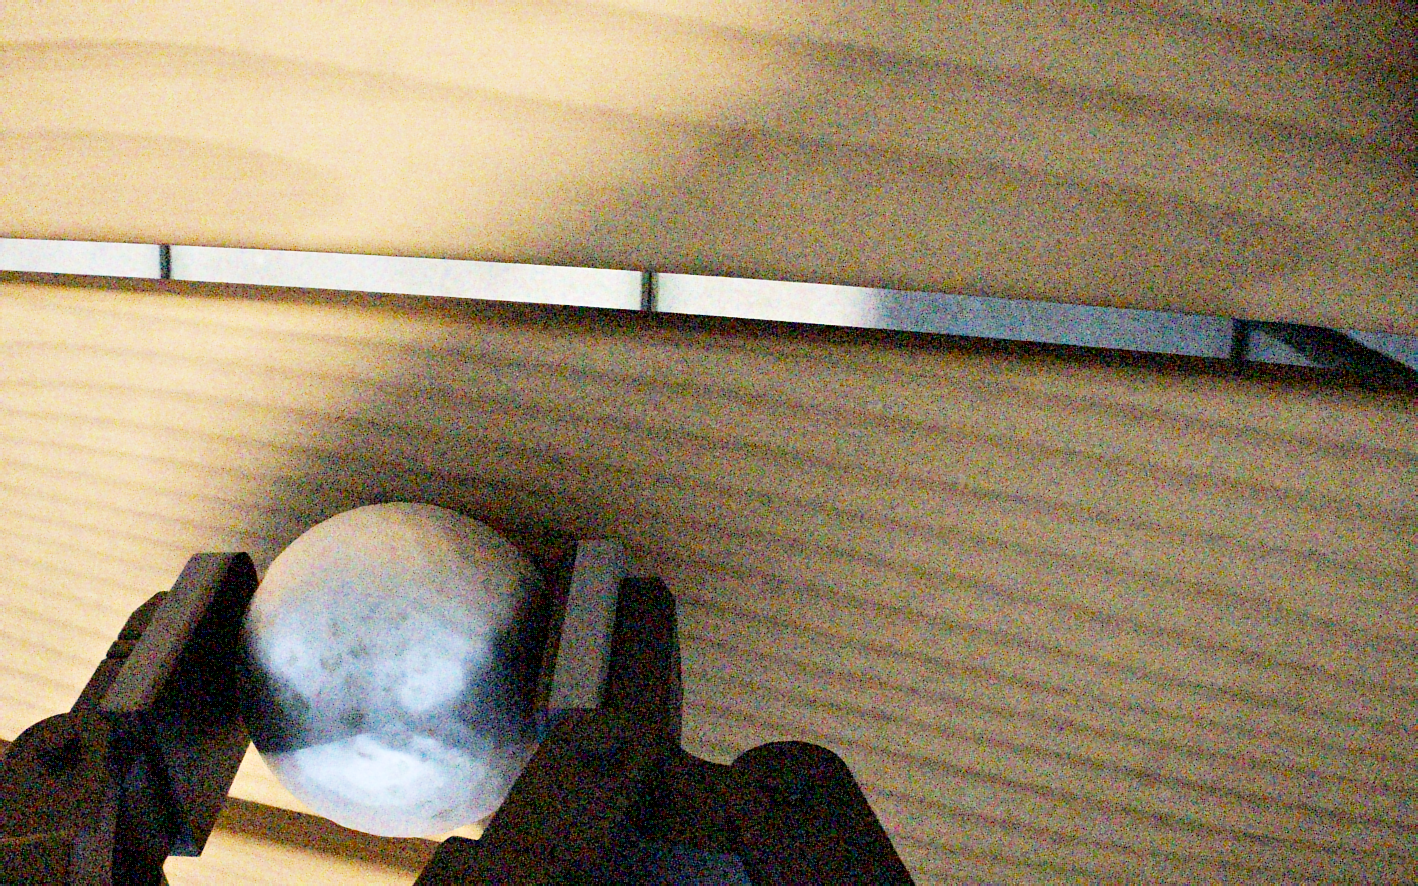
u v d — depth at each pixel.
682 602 0.183
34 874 0.110
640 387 0.178
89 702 0.150
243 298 0.192
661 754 0.131
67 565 0.207
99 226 0.192
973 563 0.172
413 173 0.179
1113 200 0.159
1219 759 0.170
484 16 0.172
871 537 0.175
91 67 0.187
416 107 0.176
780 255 0.170
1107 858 0.176
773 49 0.164
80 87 0.188
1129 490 0.166
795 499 0.176
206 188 0.186
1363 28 0.147
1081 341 0.884
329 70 0.178
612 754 0.130
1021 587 0.171
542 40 0.171
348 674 0.149
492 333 0.181
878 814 0.183
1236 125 0.153
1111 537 0.167
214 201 0.187
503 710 0.155
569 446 0.182
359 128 0.179
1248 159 0.154
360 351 0.186
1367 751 0.165
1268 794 0.169
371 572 0.155
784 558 0.178
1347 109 0.149
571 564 0.165
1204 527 0.164
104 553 0.205
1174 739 0.171
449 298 0.196
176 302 0.193
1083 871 0.178
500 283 0.970
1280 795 0.169
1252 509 0.162
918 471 0.171
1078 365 0.166
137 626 0.164
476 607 0.156
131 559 0.203
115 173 0.190
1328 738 0.166
